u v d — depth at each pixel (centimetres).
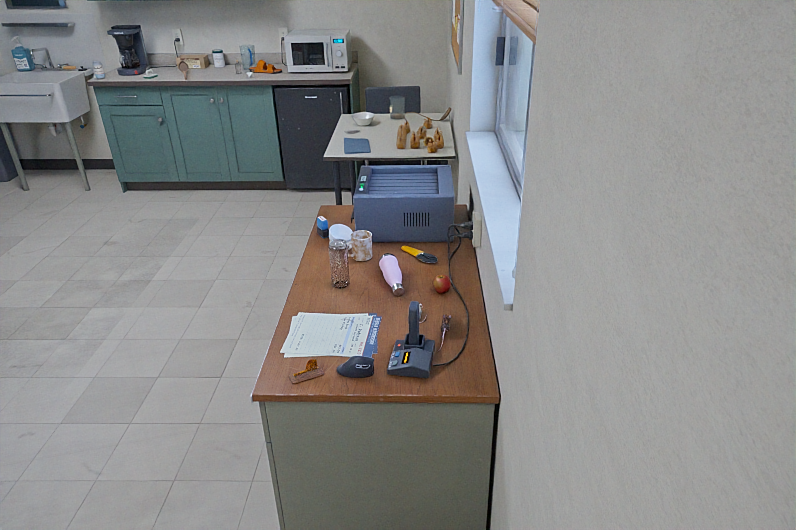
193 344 309.7
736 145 41.5
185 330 321.0
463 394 161.9
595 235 74.2
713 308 44.7
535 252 112.8
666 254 53.0
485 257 199.9
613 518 68.2
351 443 173.0
